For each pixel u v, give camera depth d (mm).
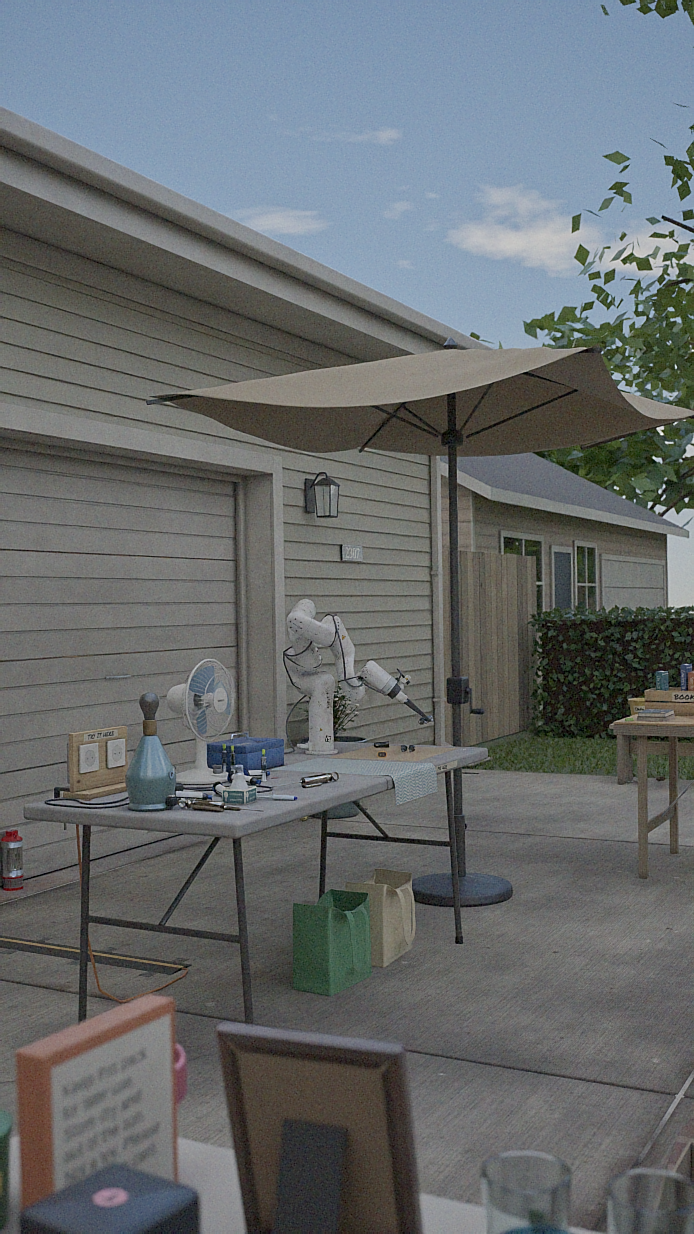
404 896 4577
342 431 6014
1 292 5464
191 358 6764
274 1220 994
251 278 6456
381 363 5211
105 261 6024
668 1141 2900
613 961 4389
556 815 7464
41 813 3501
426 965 4386
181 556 7040
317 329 7595
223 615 7417
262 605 7499
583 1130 2973
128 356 6274
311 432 5815
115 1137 985
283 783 3890
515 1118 3053
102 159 5192
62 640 6128
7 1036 3706
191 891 5608
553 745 10865
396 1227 1002
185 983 4219
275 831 7094
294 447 5923
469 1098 3185
